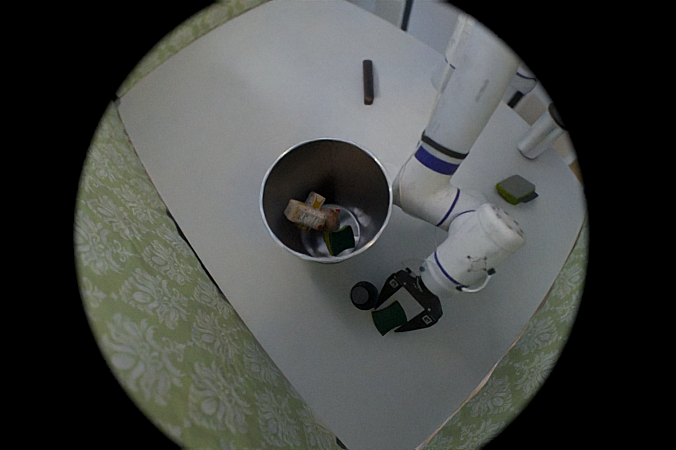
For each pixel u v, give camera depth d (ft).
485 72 0.998
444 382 1.930
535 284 2.120
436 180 1.471
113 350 0.766
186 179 2.538
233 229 2.362
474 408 1.725
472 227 1.240
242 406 1.242
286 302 2.159
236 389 1.329
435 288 1.468
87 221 1.085
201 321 1.557
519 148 2.500
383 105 2.724
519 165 2.475
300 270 2.233
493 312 2.071
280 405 1.595
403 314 2.017
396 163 2.508
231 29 3.278
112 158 1.934
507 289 2.122
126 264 1.248
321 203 1.992
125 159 2.262
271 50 3.063
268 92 2.834
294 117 2.709
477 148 2.541
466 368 1.952
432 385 1.928
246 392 1.380
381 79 2.842
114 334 0.829
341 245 2.087
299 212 1.740
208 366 1.262
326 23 3.207
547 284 2.112
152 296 1.281
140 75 3.041
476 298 2.113
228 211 2.416
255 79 2.909
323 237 2.209
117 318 0.893
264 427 1.245
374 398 1.919
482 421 1.520
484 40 0.919
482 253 1.201
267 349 2.053
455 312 2.088
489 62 0.960
